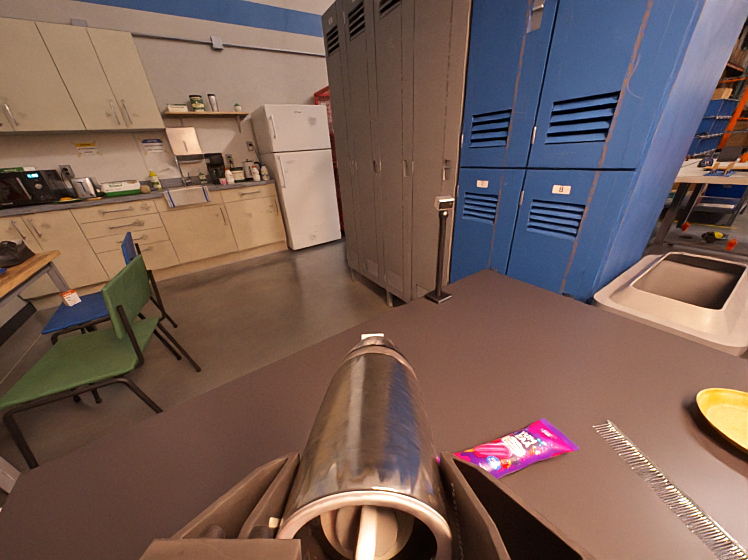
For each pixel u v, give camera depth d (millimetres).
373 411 96
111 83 2395
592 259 849
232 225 3054
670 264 990
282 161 2960
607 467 375
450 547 69
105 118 2449
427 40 1112
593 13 688
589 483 360
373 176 1730
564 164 837
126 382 1027
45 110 2248
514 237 1047
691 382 490
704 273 926
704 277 929
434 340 643
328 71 1810
